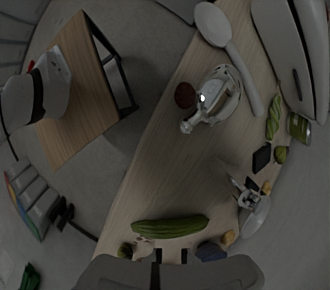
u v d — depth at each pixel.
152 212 0.242
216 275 0.077
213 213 0.258
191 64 0.162
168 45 0.731
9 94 0.058
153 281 0.076
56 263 0.648
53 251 0.718
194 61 0.160
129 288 0.075
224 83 0.144
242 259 0.082
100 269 0.089
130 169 0.209
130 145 0.942
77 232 1.144
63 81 0.239
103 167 0.987
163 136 0.194
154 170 0.212
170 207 0.240
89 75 0.270
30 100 0.136
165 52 0.747
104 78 0.284
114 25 0.651
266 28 0.087
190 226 0.221
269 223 0.224
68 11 0.501
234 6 0.117
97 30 0.332
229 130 0.197
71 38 0.224
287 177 0.209
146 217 0.246
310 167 0.096
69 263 0.781
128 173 0.211
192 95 0.148
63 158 0.337
